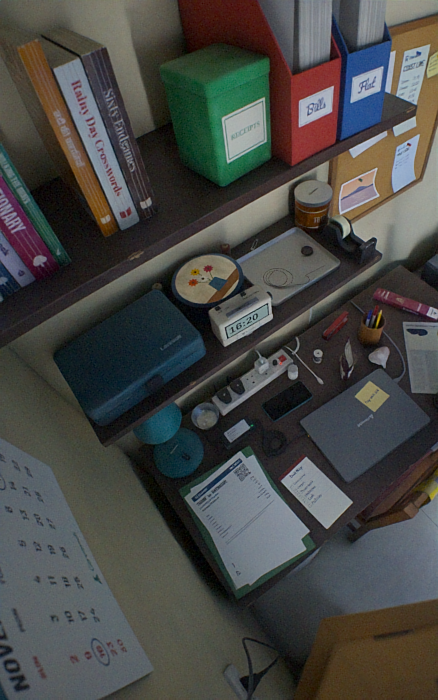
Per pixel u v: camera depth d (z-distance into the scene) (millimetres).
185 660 507
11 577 275
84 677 267
